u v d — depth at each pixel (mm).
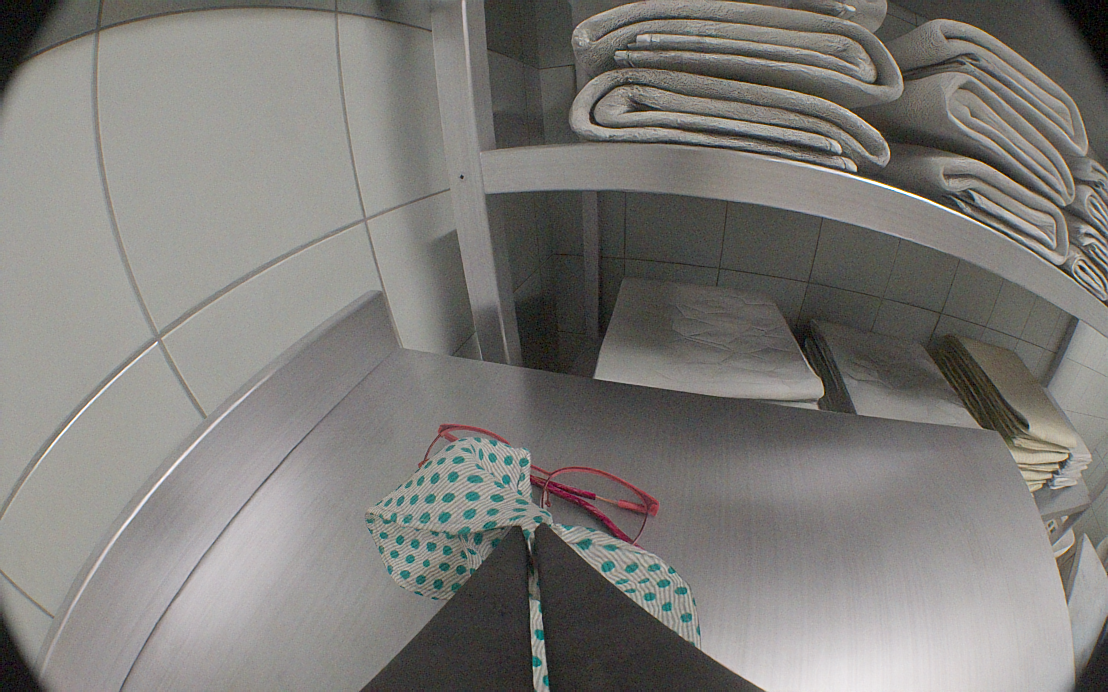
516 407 234
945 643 53
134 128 59
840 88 178
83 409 60
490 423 223
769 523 145
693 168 196
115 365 82
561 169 224
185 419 131
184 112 87
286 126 163
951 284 430
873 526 125
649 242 665
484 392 249
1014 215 129
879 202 155
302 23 131
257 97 131
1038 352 322
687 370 388
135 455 93
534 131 556
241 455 158
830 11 137
